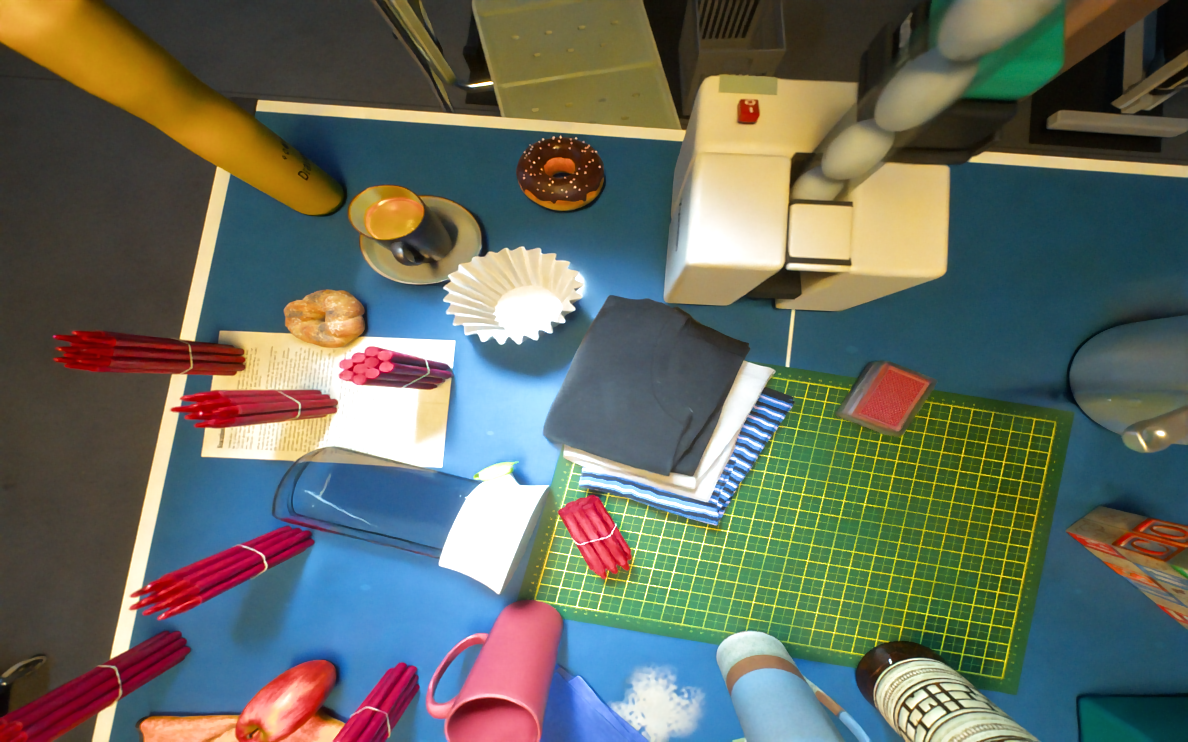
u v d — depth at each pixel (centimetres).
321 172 31.5
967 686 27.2
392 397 33.3
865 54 22.4
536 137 34.9
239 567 26.1
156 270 111.9
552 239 34.3
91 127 114.9
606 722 31.0
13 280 111.9
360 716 26.5
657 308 32.0
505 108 62.2
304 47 116.4
